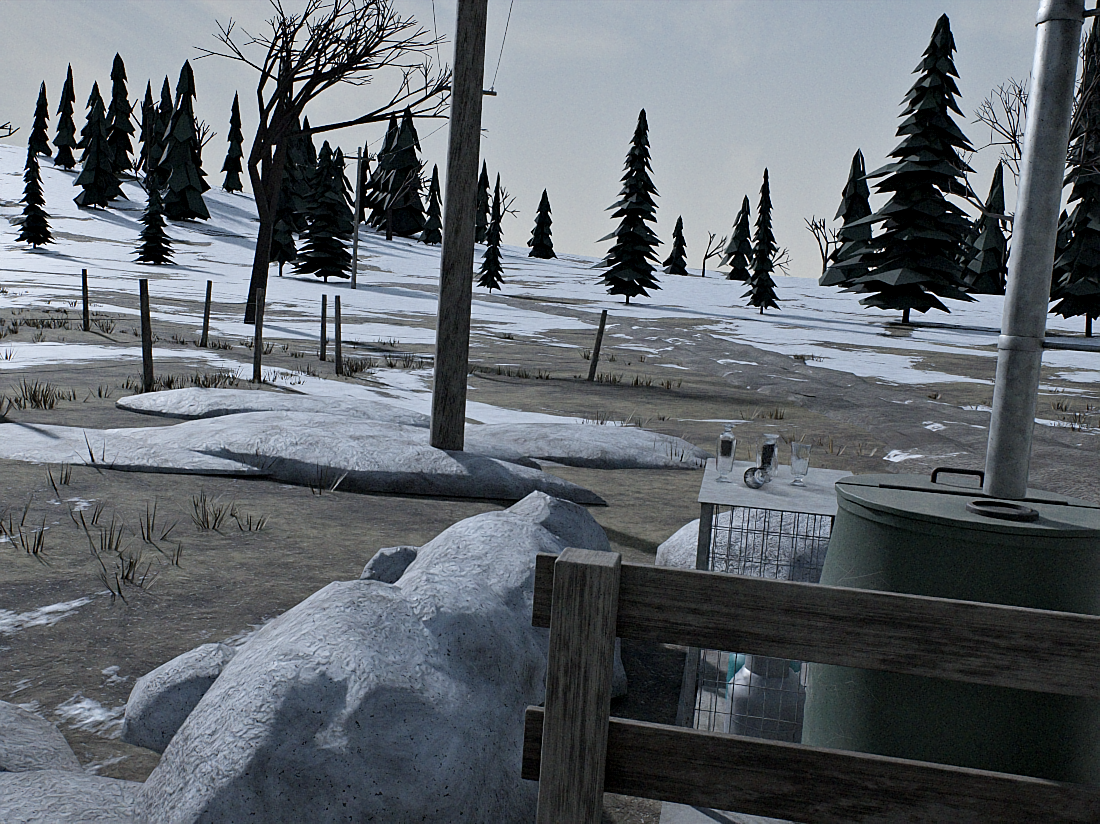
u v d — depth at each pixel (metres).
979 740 1.769
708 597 1.698
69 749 3.310
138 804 2.662
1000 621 1.614
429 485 7.794
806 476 3.766
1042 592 1.754
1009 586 1.755
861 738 1.885
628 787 1.754
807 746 1.703
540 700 3.043
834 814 1.691
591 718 1.651
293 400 10.592
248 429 8.451
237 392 10.842
